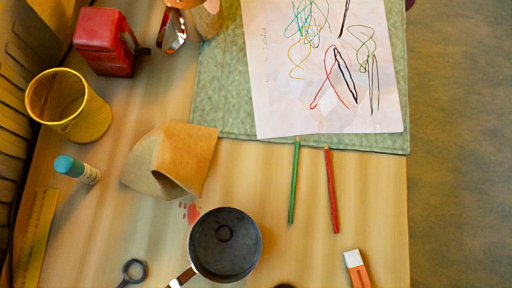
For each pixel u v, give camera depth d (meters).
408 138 0.561
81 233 0.515
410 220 1.144
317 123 0.564
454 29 1.348
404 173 0.549
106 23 0.498
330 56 0.598
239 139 0.560
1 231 0.531
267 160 0.551
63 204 0.526
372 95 0.579
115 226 0.519
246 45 0.601
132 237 0.515
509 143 1.224
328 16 0.620
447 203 1.162
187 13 0.525
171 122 0.554
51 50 0.615
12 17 0.510
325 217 0.528
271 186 0.540
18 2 0.520
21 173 0.560
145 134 0.559
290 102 0.573
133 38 0.570
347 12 0.623
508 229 1.142
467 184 1.181
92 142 0.554
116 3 0.625
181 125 0.549
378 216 0.530
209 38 0.599
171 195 0.513
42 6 0.766
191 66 0.594
